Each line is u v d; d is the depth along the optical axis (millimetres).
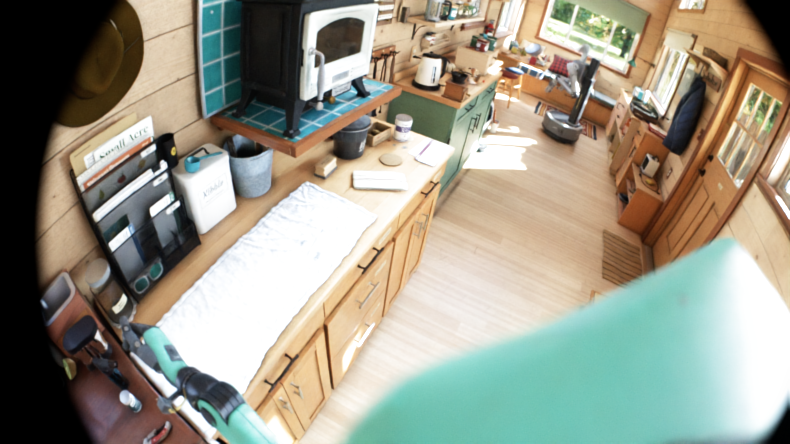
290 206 1157
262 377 757
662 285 135
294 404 1070
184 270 885
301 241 1058
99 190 596
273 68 840
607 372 98
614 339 109
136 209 724
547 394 91
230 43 858
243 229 1052
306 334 960
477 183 3086
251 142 1170
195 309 805
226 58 878
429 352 1851
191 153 937
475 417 83
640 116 3339
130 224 680
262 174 1123
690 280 142
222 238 1006
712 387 97
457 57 2542
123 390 501
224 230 1031
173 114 819
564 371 97
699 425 85
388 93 1258
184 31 694
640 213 2958
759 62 1315
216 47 815
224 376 702
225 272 915
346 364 1517
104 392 512
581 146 4271
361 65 1048
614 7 4218
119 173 651
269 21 749
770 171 1201
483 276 2319
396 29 1832
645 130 3022
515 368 96
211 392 450
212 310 817
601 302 127
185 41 719
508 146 3746
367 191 1305
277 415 978
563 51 5130
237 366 731
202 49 769
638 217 2990
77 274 623
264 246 1012
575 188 3416
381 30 1698
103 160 580
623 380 97
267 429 475
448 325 1999
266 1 712
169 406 379
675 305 127
